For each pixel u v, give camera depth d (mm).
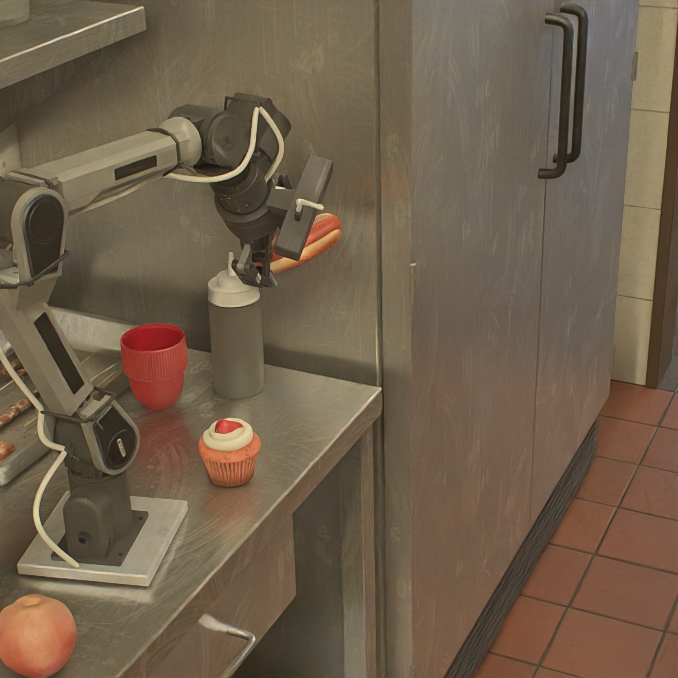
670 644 2596
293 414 1737
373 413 1783
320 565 2029
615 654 2575
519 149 2082
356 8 1616
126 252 1936
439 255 1826
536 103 2124
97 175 1297
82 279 1996
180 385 1744
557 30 2161
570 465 2885
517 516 2470
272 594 1610
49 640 1246
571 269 2523
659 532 2938
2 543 1488
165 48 1760
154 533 1469
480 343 2070
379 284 1776
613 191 2734
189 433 1699
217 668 1506
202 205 1841
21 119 1918
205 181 1433
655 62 3176
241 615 1540
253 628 1577
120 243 1934
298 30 1663
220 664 1511
